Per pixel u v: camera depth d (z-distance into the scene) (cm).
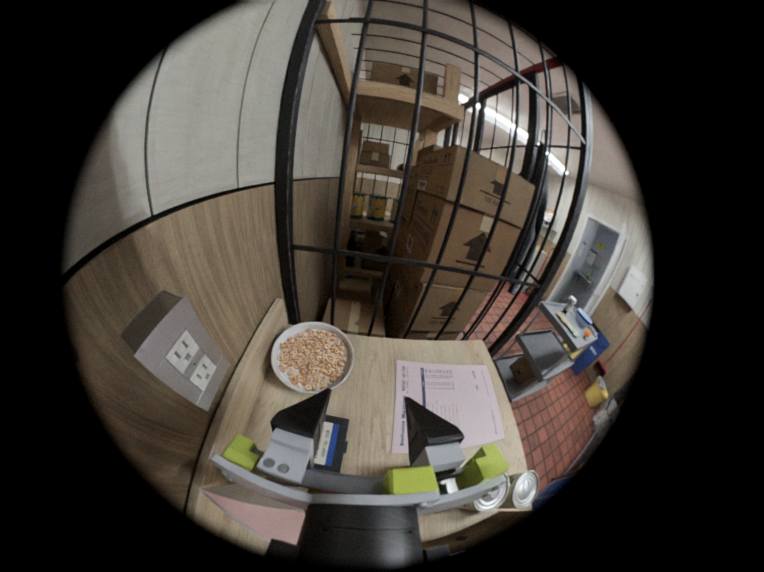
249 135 17.0
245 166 19.1
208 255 16.3
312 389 25.2
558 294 204.8
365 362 36.3
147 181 5.9
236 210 20.2
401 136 222.3
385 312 116.3
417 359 37.9
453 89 47.7
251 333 28.4
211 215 15.5
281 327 38.4
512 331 49.6
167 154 6.7
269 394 26.1
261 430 19.6
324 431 21.2
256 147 19.8
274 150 25.1
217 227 17.1
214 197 15.8
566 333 48.1
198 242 14.2
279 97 18.8
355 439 21.5
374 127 217.4
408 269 76.8
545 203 41.2
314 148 45.5
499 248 49.1
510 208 40.4
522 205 38.9
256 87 12.6
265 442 17.9
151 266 8.2
